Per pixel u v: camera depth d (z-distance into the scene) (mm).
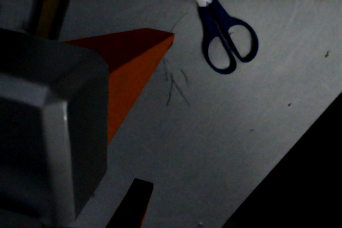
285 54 291
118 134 308
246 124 337
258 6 256
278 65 297
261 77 302
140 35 78
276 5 259
